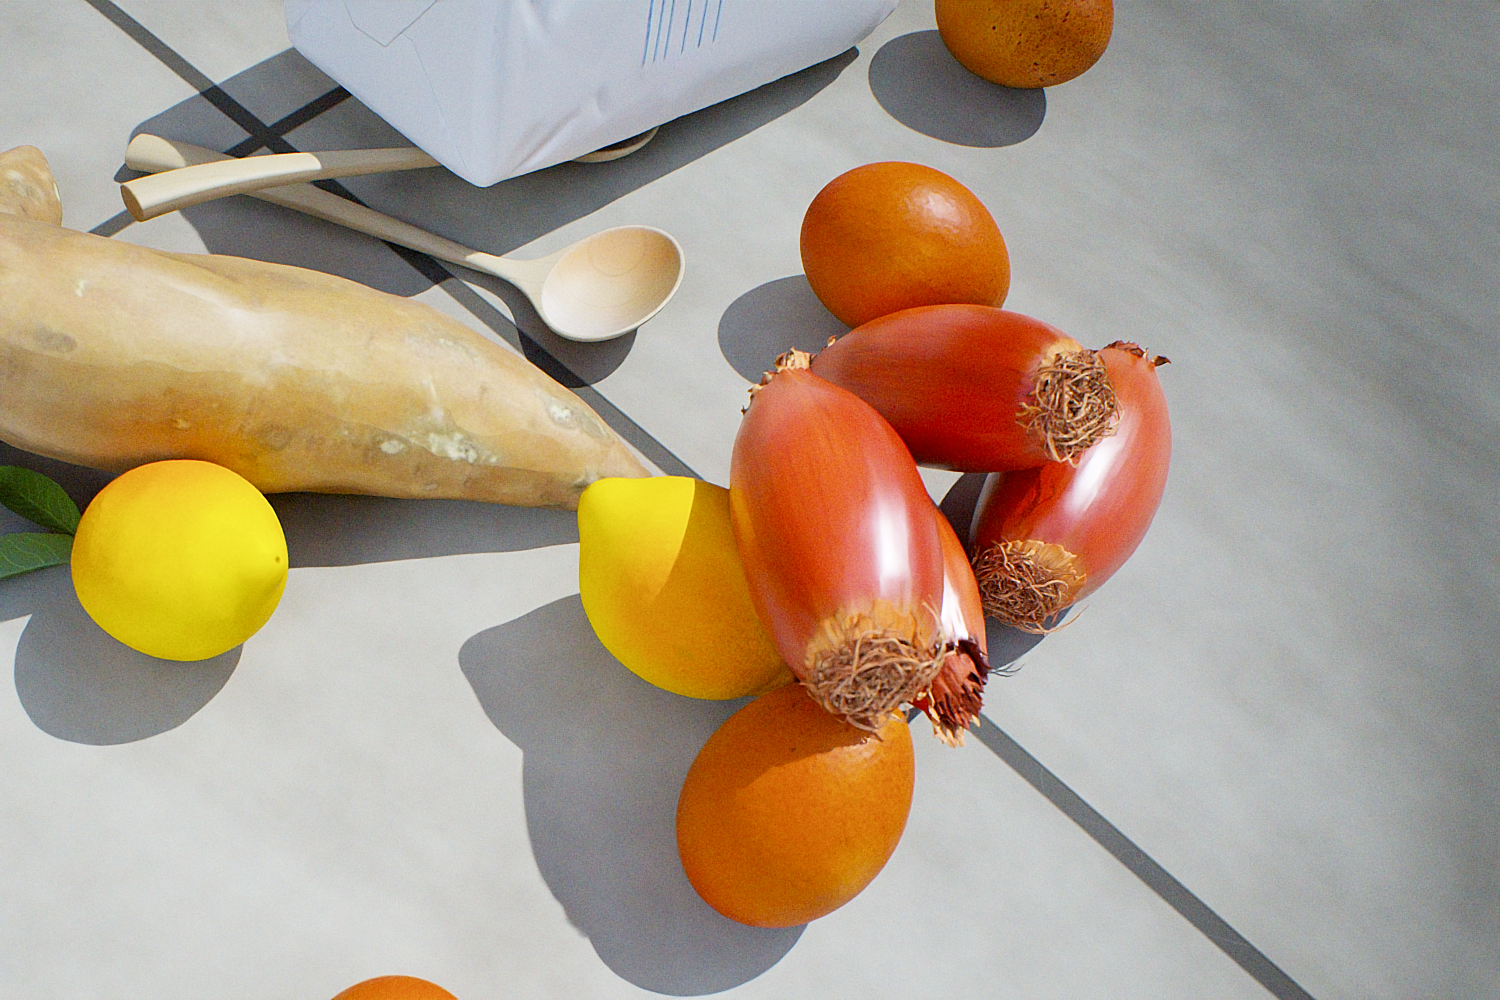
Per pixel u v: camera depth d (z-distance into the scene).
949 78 0.430
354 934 0.306
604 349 0.380
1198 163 0.413
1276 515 0.354
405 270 0.394
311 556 0.351
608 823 0.317
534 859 0.314
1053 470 0.317
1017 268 0.393
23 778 0.324
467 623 0.341
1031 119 0.421
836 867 0.274
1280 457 0.362
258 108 0.426
